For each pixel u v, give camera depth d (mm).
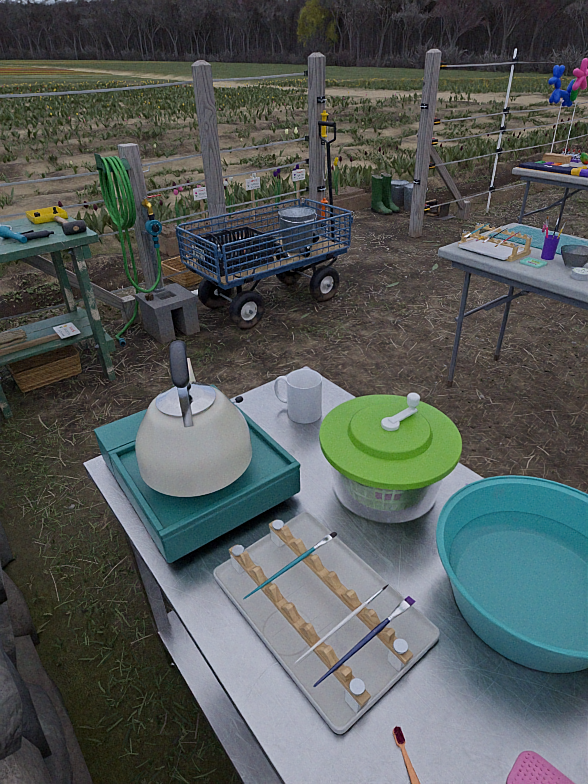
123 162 2758
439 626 732
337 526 891
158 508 840
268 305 3597
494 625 620
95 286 3161
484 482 822
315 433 1110
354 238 4829
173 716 1373
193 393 818
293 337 3176
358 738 615
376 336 3161
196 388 831
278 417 1162
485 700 647
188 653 1315
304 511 922
